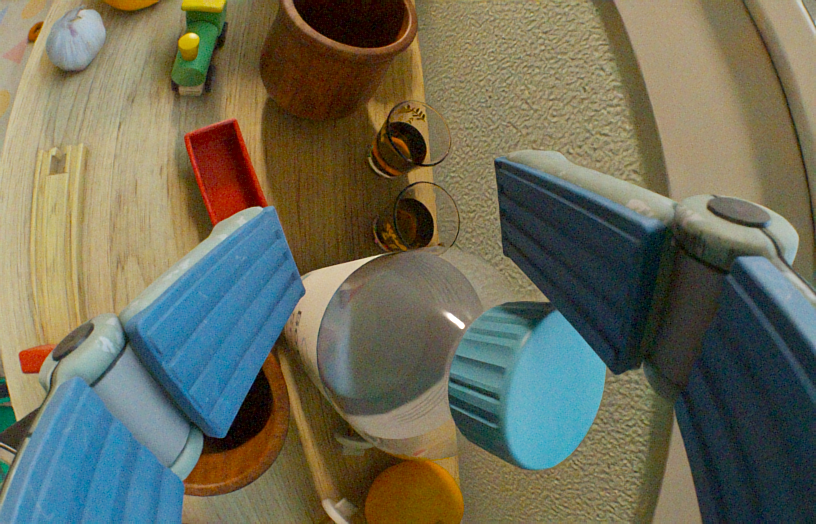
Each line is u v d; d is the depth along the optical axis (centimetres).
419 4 30.2
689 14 9.3
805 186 7.1
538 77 19.4
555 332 5.9
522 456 5.4
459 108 26.9
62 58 9.7
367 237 25.2
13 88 30.7
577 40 16.2
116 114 14.7
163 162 17.0
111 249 15.2
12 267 10.4
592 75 16.0
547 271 5.4
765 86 7.5
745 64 8.0
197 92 17.0
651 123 13.7
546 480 21.8
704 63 9.6
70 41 9.4
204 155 16.6
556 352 5.9
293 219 22.2
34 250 11.1
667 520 12.2
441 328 16.2
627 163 15.4
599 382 6.8
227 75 19.1
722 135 9.9
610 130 15.8
